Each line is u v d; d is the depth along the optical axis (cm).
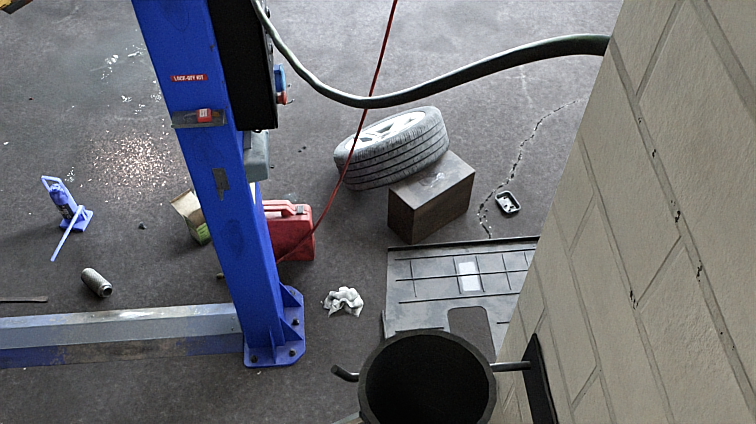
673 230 36.5
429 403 67.2
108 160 349.6
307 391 286.0
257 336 285.6
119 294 309.2
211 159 194.3
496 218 332.6
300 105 370.5
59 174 344.7
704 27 32.1
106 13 408.1
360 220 331.4
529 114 368.3
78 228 325.4
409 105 371.1
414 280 313.7
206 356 293.8
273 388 286.5
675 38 34.9
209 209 213.0
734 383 31.8
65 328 296.2
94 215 331.7
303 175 345.5
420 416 69.6
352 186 315.5
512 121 365.6
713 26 31.4
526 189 341.9
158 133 359.3
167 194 338.7
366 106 82.8
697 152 33.6
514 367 64.8
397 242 324.9
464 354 58.2
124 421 278.7
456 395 63.4
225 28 162.5
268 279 249.8
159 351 293.5
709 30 31.7
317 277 314.6
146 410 281.2
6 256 319.3
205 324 297.7
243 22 161.5
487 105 371.5
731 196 31.0
